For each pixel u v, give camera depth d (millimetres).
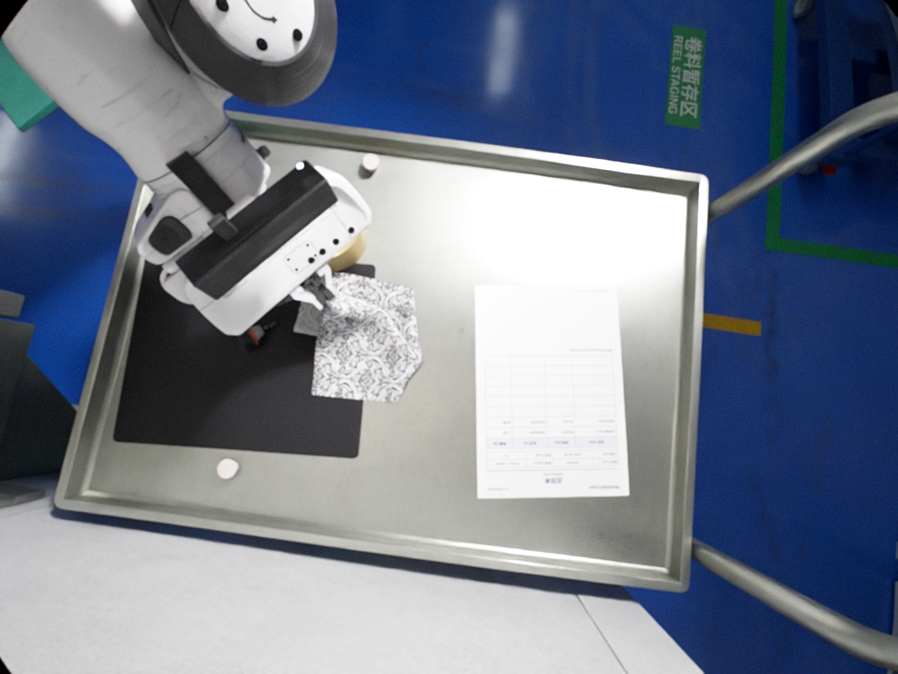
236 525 485
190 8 197
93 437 516
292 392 532
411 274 559
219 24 204
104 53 236
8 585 352
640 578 485
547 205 577
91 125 260
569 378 543
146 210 315
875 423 1258
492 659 358
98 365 510
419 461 525
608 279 564
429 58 1408
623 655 390
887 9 1183
